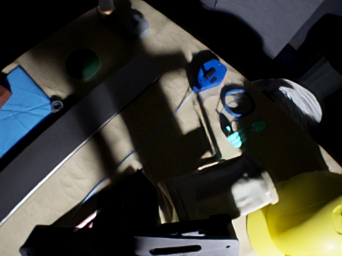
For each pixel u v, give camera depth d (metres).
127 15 0.606
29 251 0.119
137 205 0.154
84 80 0.511
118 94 0.490
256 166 0.342
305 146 0.549
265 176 0.330
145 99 0.519
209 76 0.531
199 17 1.796
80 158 0.448
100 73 0.524
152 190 0.159
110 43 0.560
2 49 1.396
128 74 0.512
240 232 0.446
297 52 1.866
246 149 0.516
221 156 0.500
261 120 0.552
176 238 0.116
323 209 0.333
